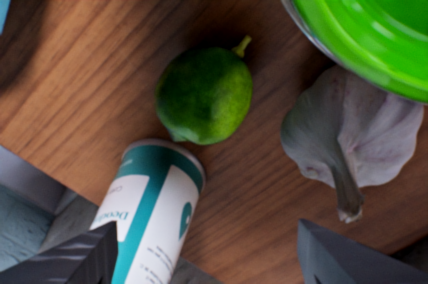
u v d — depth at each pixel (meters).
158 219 0.351
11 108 0.395
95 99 0.374
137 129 0.383
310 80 0.331
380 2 0.140
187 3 0.318
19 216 1.434
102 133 0.392
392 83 0.143
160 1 0.320
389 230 0.391
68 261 0.158
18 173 1.470
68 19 0.341
